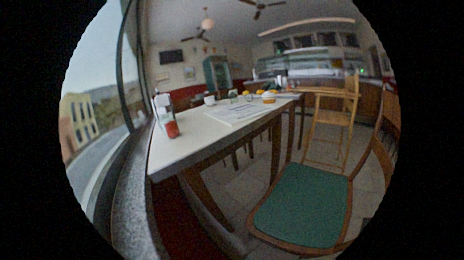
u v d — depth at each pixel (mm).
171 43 2303
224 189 827
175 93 2782
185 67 2783
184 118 452
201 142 196
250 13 1663
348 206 93
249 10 1531
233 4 1285
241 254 256
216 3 1193
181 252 82
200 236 277
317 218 139
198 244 186
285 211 218
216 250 241
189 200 726
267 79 2449
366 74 549
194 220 431
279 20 1871
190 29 2033
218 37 2956
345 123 397
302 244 84
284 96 596
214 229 462
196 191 236
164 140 237
